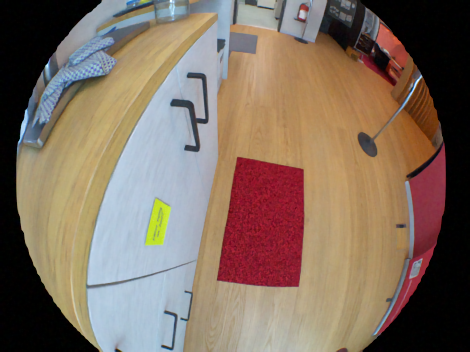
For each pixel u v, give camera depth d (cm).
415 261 63.3
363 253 91.4
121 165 15.3
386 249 91.4
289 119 136.9
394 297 64.5
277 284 83.8
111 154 13.4
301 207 104.3
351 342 55.1
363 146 131.1
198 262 87.6
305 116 140.6
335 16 240.1
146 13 32.8
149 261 24.4
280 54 194.4
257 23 267.5
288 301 79.5
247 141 123.6
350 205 107.0
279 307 77.9
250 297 80.6
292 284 83.8
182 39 21.9
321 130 135.1
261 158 118.2
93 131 13.0
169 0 32.3
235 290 82.1
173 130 28.0
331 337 63.7
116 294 14.0
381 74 259.8
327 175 116.2
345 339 59.4
